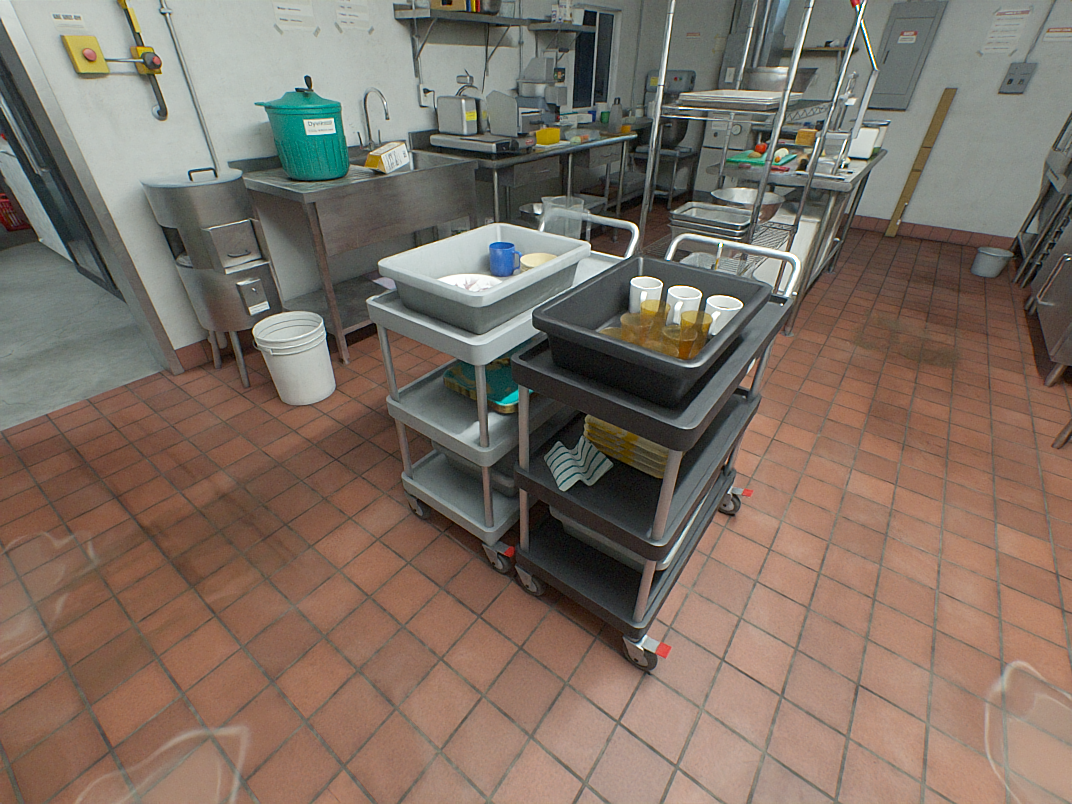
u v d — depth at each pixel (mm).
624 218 5254
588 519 1156
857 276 3882
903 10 4074
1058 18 3682
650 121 4714
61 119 1916
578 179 4929
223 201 2080
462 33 3252
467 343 1131
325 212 2263
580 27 3721
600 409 972
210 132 2328
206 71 2236
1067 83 3795
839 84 2114
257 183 2341
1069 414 2363
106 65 1934
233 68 2313
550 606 1501
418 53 2996
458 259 1481
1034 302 3275
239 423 2236
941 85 4206
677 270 1287
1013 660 1379
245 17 2282
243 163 2469
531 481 1226
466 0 2864
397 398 1505
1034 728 1238
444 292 1152
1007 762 1176
